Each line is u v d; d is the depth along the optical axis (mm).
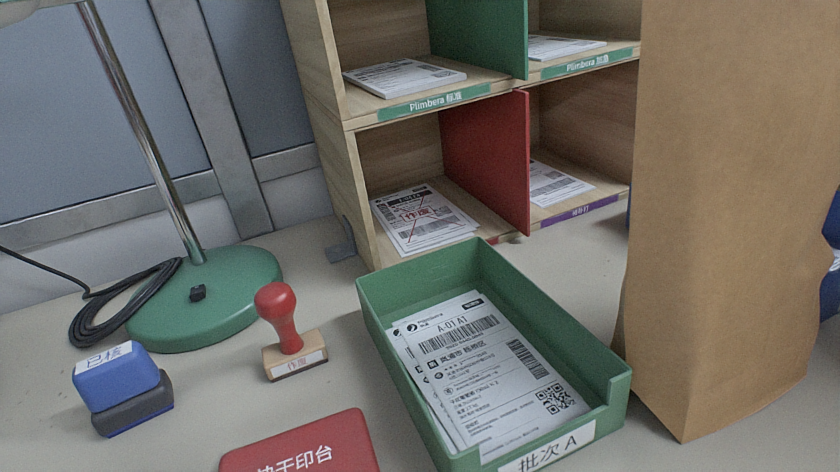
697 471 242
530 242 450
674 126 188
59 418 338
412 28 501
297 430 282
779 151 196
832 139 211
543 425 271
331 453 265
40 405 353
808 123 194
